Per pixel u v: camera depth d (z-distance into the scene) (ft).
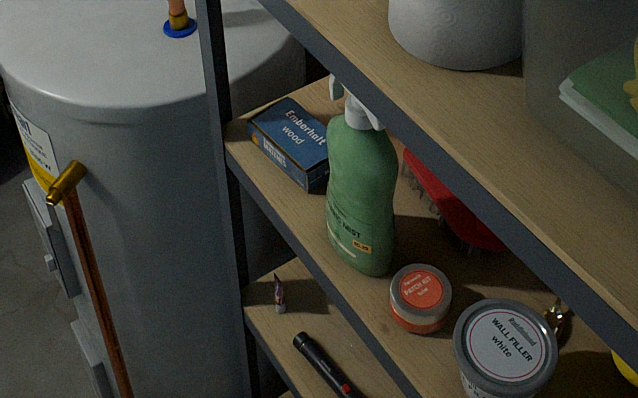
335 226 2.811
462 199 1.915
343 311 2.840
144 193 3.851
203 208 3.995
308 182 3.067
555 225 1.709
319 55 2.290
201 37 3.070
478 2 1.948
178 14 3.786
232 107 3.726
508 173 1.818
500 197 1.782
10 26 3.890
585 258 1.646
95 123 3.591
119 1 4.024
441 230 2.978
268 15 3.953
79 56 3.718
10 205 8.003
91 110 3.535
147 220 3.966
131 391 4.806
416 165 3.056
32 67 3.673
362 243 2.732
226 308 4.518
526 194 1.772
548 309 2.708
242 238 3.871
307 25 2.288
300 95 3.524
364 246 2.735
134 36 3.822
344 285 2.801
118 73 3.631
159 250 4.106
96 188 3.869
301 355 3.792
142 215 3.943
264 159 3.242
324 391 3.660
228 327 4.625
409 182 3.151
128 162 3.723
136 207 3.907
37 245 7.642
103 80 3.597
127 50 3.747
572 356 2.601
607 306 1.598
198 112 3.632
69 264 4.465
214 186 3.939
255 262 4.447
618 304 1.570
